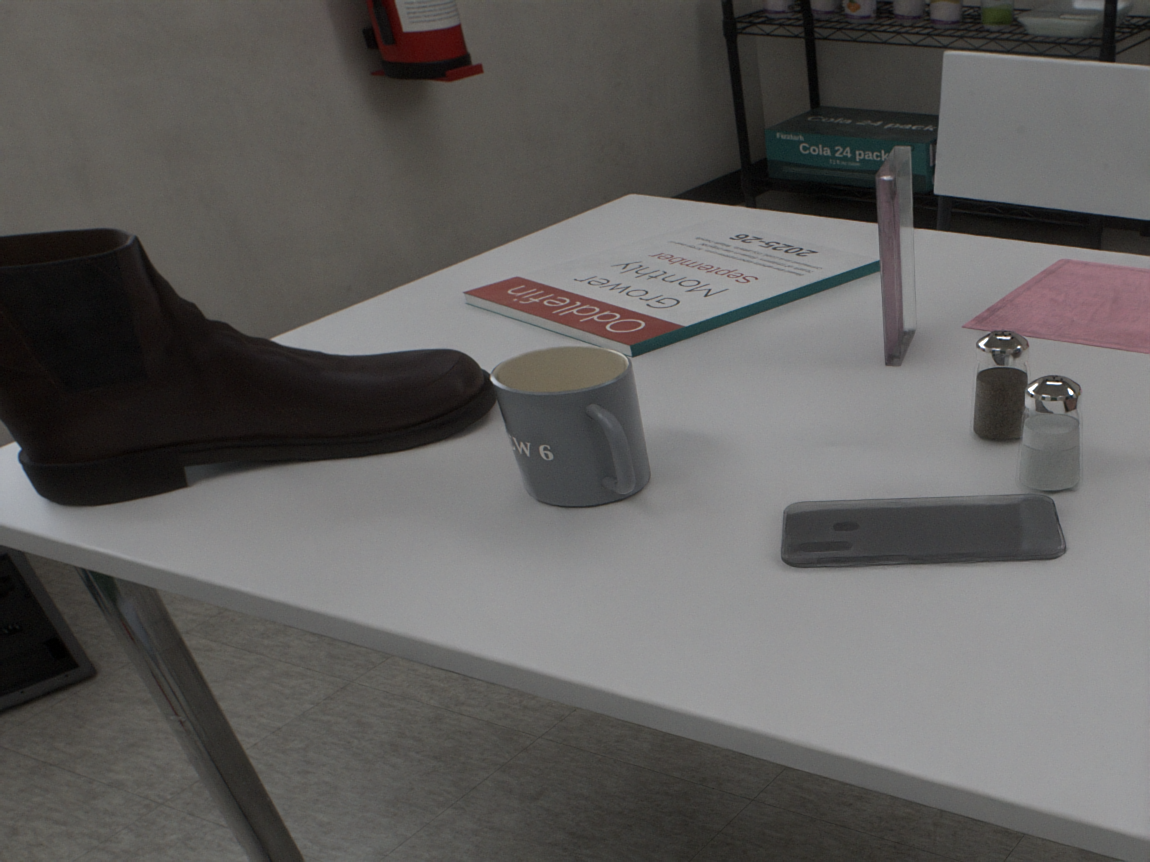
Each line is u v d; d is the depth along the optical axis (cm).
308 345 113.3
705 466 93.6
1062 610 77.9
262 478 93.6
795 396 102.8
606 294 118.6
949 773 66.2
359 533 87.0
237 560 84.5
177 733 111.4
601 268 124.2
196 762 113.8
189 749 112.6
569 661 74.7
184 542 86.5
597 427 85.1
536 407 83.4
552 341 112.9
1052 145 177.2
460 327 115.9
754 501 89.4
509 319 117.2
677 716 71.4
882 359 108.3
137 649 104.6
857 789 168.8
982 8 296.4
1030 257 127.4
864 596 79.5
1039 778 65.8
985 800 65.3
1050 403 84.4
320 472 94.1
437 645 76.6
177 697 108.4
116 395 86.9
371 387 94.5
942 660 74.1
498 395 84.7
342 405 93.6
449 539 86.1
